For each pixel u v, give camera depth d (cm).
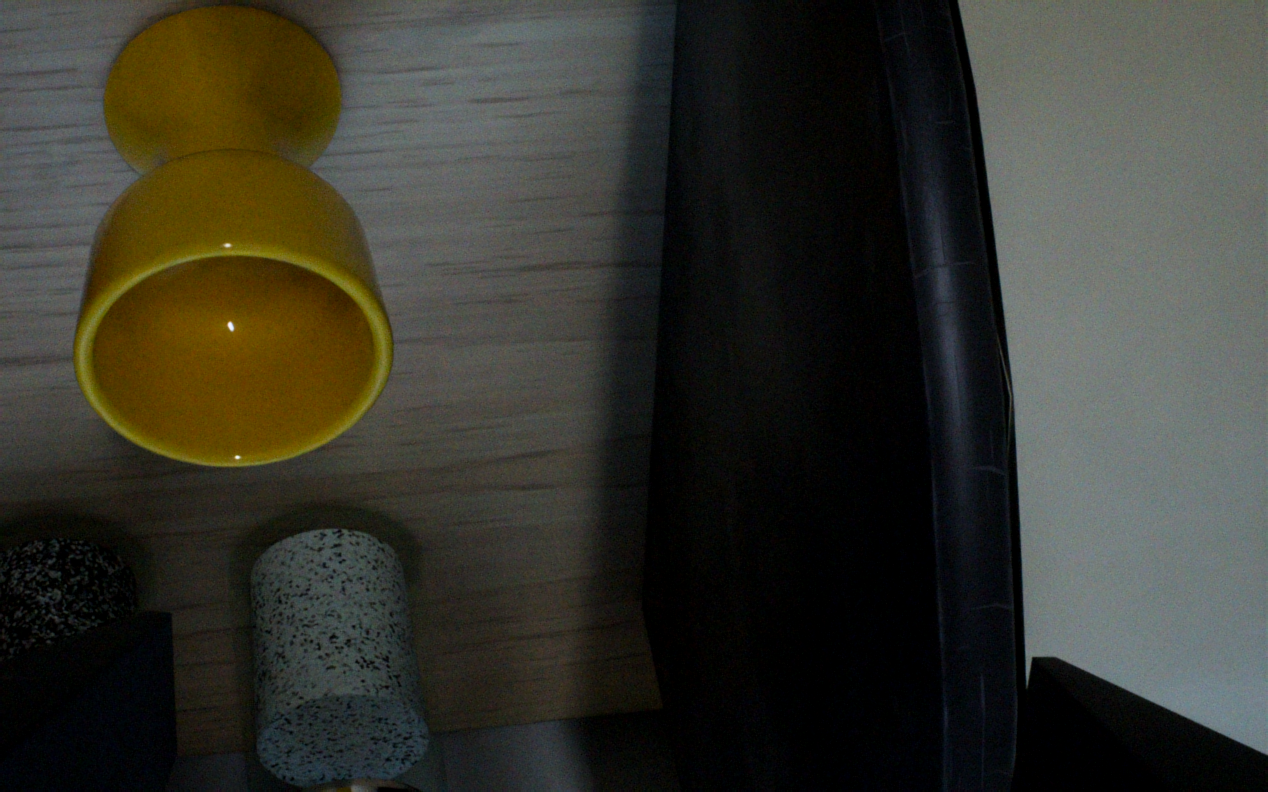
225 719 47.0
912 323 22.2
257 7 32.9
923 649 22.8
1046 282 22.6
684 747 41.6
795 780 30.7
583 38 34.5
